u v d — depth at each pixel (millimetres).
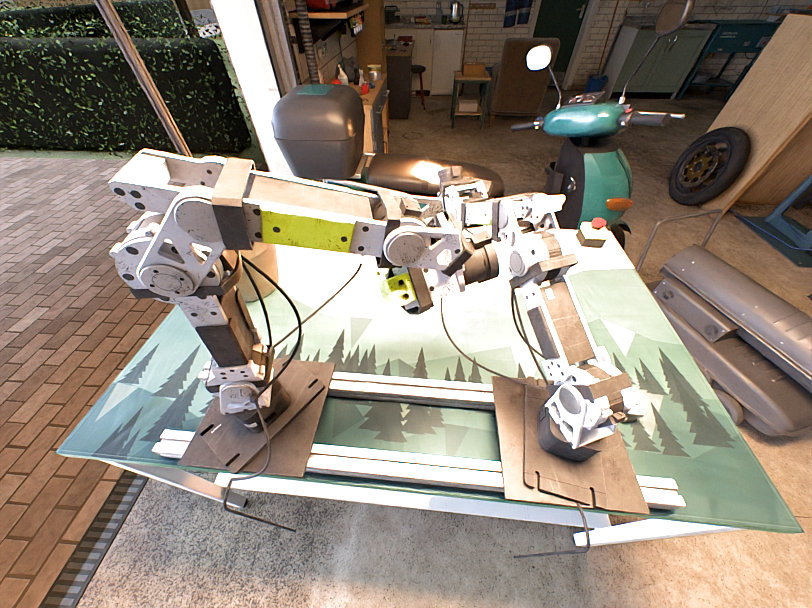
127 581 1030
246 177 266
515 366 697
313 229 278
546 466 503
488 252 368
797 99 1967
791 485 1211
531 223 542
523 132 3942
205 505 1176
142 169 245
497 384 616
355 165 1334
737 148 2224
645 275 2058
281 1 1596
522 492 487
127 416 623
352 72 2425
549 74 3504
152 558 1070
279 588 1015
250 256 696
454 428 602
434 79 4945
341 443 584
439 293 378
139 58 639
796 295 1922
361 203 316
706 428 599
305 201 285
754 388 1223
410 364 702
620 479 499
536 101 3740
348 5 1995
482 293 857
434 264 339
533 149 3556
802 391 1214
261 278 782
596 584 1018
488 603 988
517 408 581
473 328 772
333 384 624
